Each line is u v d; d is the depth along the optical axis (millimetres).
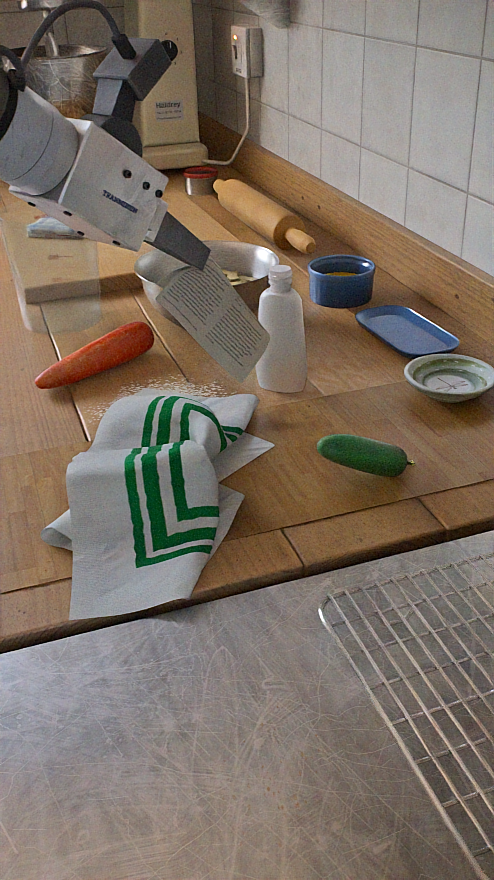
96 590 639
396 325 1045
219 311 785
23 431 854
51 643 593
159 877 443
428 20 1032
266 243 1359
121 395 916
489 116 953
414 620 603
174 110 1756
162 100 1739
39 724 532
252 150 1670
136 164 637
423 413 860
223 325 790
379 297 1143
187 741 517
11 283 1230
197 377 949
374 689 549
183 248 728
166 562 654
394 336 1016
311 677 559
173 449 699
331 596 601
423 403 879
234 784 490
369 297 1124
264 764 501
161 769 500
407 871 442
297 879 440
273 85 1553
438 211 1094
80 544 674
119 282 1185
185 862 449
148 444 807
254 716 533
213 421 792
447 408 868
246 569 657
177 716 534
